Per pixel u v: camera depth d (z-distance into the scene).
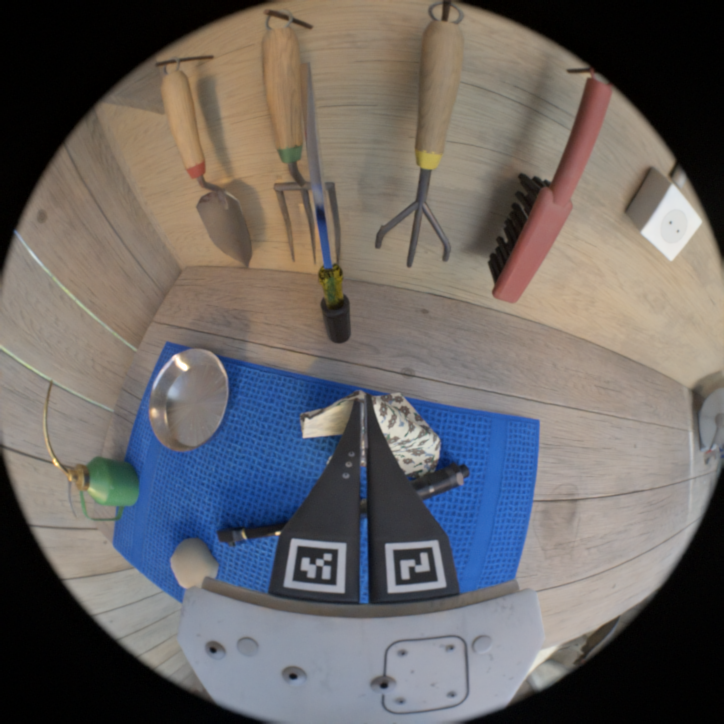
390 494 0.086
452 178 0.222
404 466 0.288
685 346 0.232
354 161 0.229
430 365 0.357
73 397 0.237
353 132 0.194
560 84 0.070
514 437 0.308
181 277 0.445
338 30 0.077
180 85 0.079
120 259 0.300
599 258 0.226
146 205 0.297
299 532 0.068
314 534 0.068
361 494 0.283
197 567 0.205
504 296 0.257
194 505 0.264
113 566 0.241
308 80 0.080
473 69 0.097
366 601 0.220
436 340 0.374
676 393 0.317
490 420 0.319
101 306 0.284
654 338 0.278
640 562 0.162
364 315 0.392
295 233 0.350
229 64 0.100
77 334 0.237
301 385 0.342
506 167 0.186
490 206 0.238
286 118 0.129
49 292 0.157
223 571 0.226
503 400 0.334
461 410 0.326
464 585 0.223
